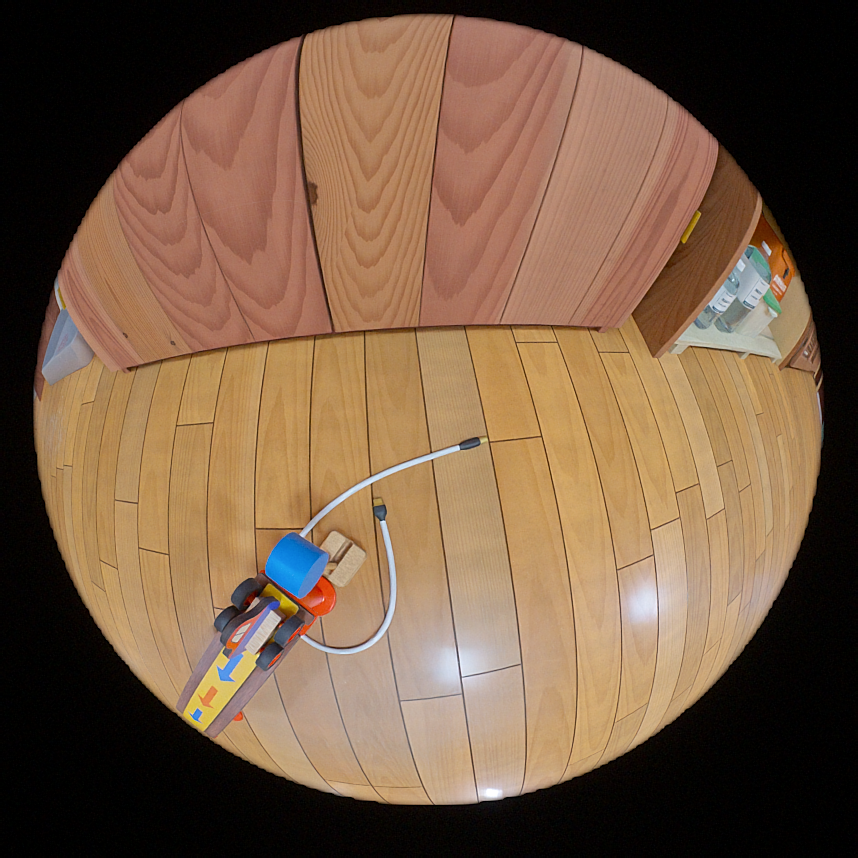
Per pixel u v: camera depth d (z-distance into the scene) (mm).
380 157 217
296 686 263
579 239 315
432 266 344
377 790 159
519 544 368
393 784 177
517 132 198
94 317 252
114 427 373
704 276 342
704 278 344
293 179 219
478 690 282
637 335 538
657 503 398
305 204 248
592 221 289
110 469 341
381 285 361
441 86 155
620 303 420
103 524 297
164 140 107
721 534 373
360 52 108
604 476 412
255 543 341
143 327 318
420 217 283
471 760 219
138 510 327
